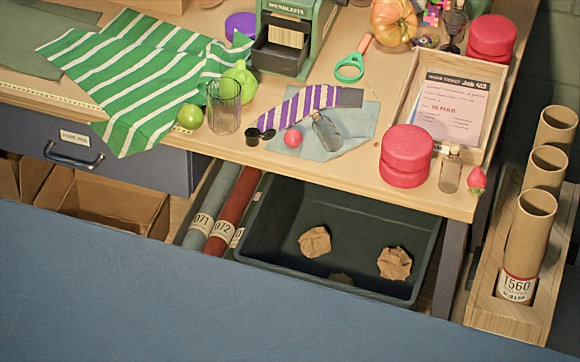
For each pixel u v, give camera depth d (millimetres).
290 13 2406
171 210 3179
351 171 2281
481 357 819
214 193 3150
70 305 837
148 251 873
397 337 828
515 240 2355
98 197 3111
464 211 2223
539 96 2976
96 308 836
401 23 2507
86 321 828
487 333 833
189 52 2499
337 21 2591
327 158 2291
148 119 2356
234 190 3164
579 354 3114
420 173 2233
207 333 824
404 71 2485
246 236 2729
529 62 2914
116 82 2427
